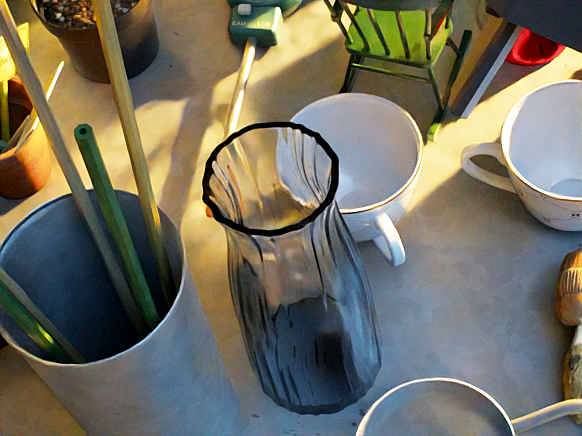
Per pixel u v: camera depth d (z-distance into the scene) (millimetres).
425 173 843
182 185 865
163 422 658
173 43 936
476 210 822
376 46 835
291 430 757
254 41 908
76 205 638
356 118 806
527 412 742
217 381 689
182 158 877
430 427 733
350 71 864
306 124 797
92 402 623
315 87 895
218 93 904
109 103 913
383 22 846
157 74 922
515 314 778
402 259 752
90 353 734
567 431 732
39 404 790
